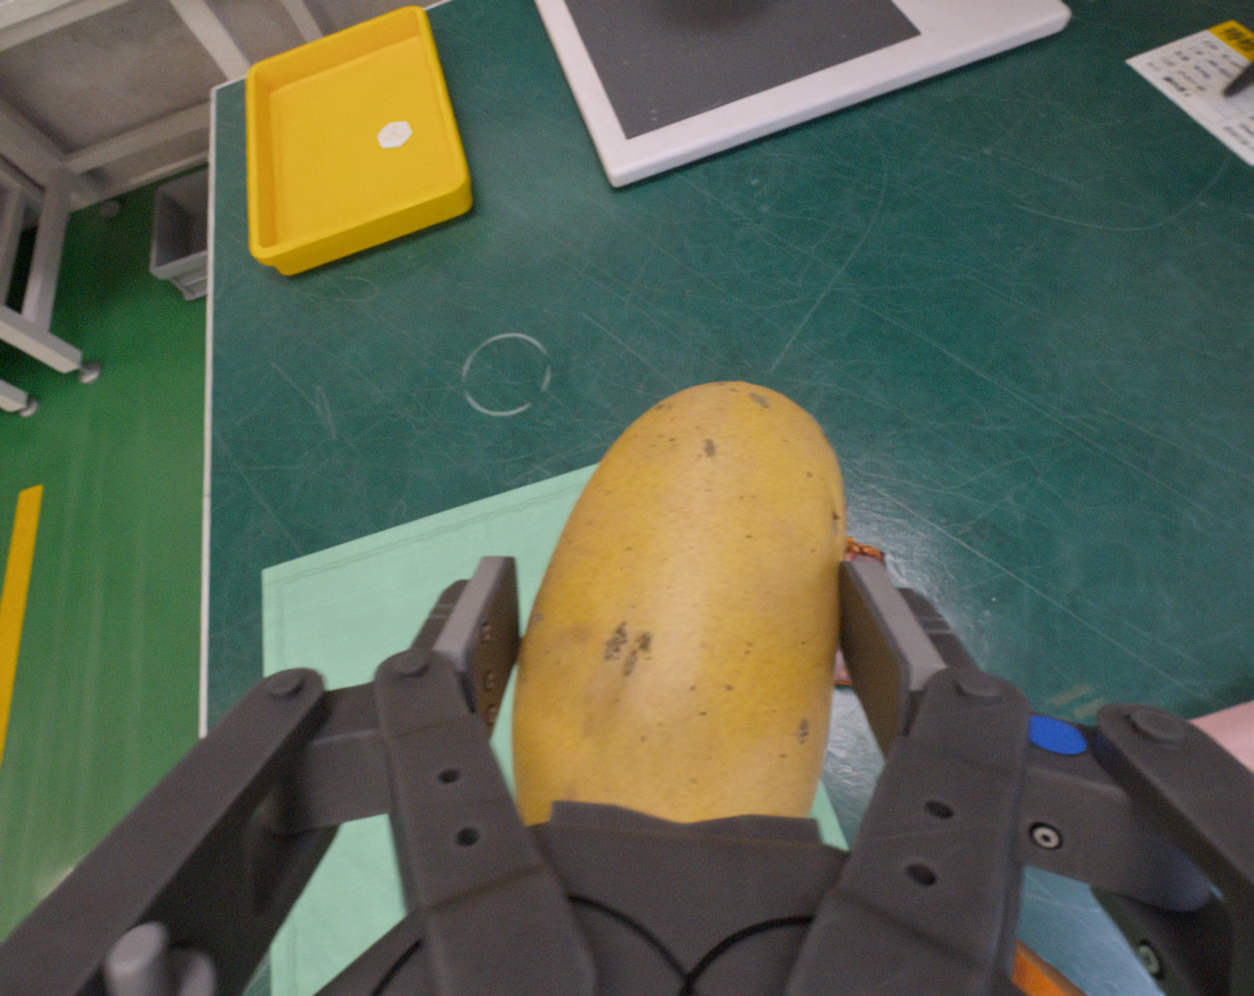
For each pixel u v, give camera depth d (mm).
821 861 75
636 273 461
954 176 443
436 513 410
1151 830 85
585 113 515
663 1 550
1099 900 91
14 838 1106
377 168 553
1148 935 83
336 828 109
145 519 1340
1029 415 364
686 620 127
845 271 428
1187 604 310
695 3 541
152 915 74
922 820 72
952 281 409
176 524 1319
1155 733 86
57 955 69
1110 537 329
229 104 655
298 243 493
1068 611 319
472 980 57
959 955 58
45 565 1340
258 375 490
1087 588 322
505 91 577
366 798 106
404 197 531
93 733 1160
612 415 416
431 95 582
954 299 403
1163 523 327
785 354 410
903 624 116
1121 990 259
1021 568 331
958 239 421
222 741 97
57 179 1636
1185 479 334
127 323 1608
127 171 1819
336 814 105
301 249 496
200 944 81
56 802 1119
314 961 318
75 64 1564
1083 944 267
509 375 445
